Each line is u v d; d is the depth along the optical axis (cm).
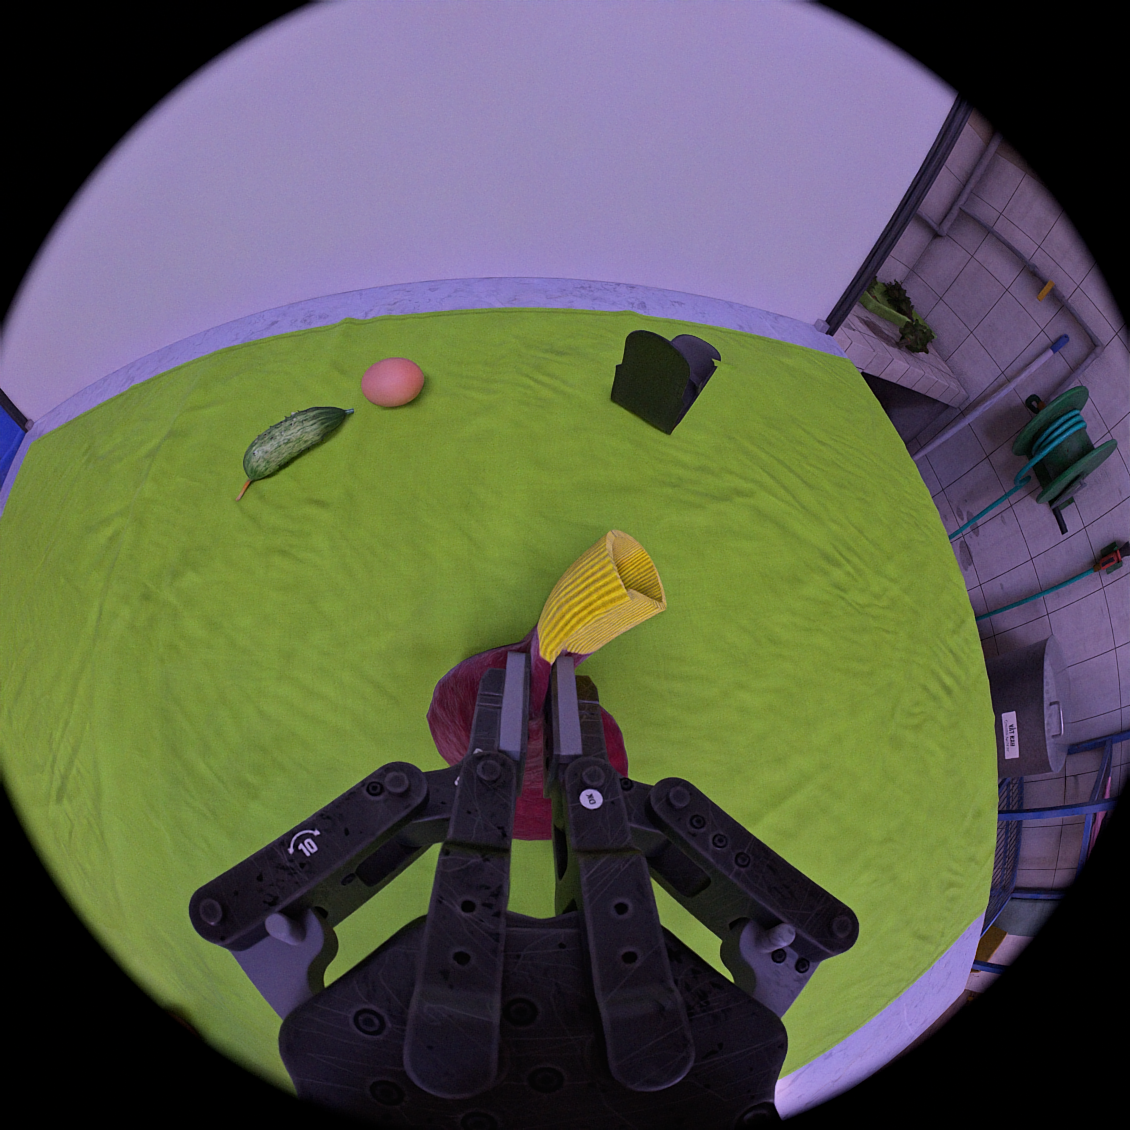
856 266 37.8
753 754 23.0
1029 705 42.4
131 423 26.7
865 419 41.0
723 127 22.7
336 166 22.4
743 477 32.5
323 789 18.6
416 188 28.0
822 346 47.4
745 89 17.4
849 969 14.4
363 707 21.3
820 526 31.8
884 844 20.1
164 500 24.0
